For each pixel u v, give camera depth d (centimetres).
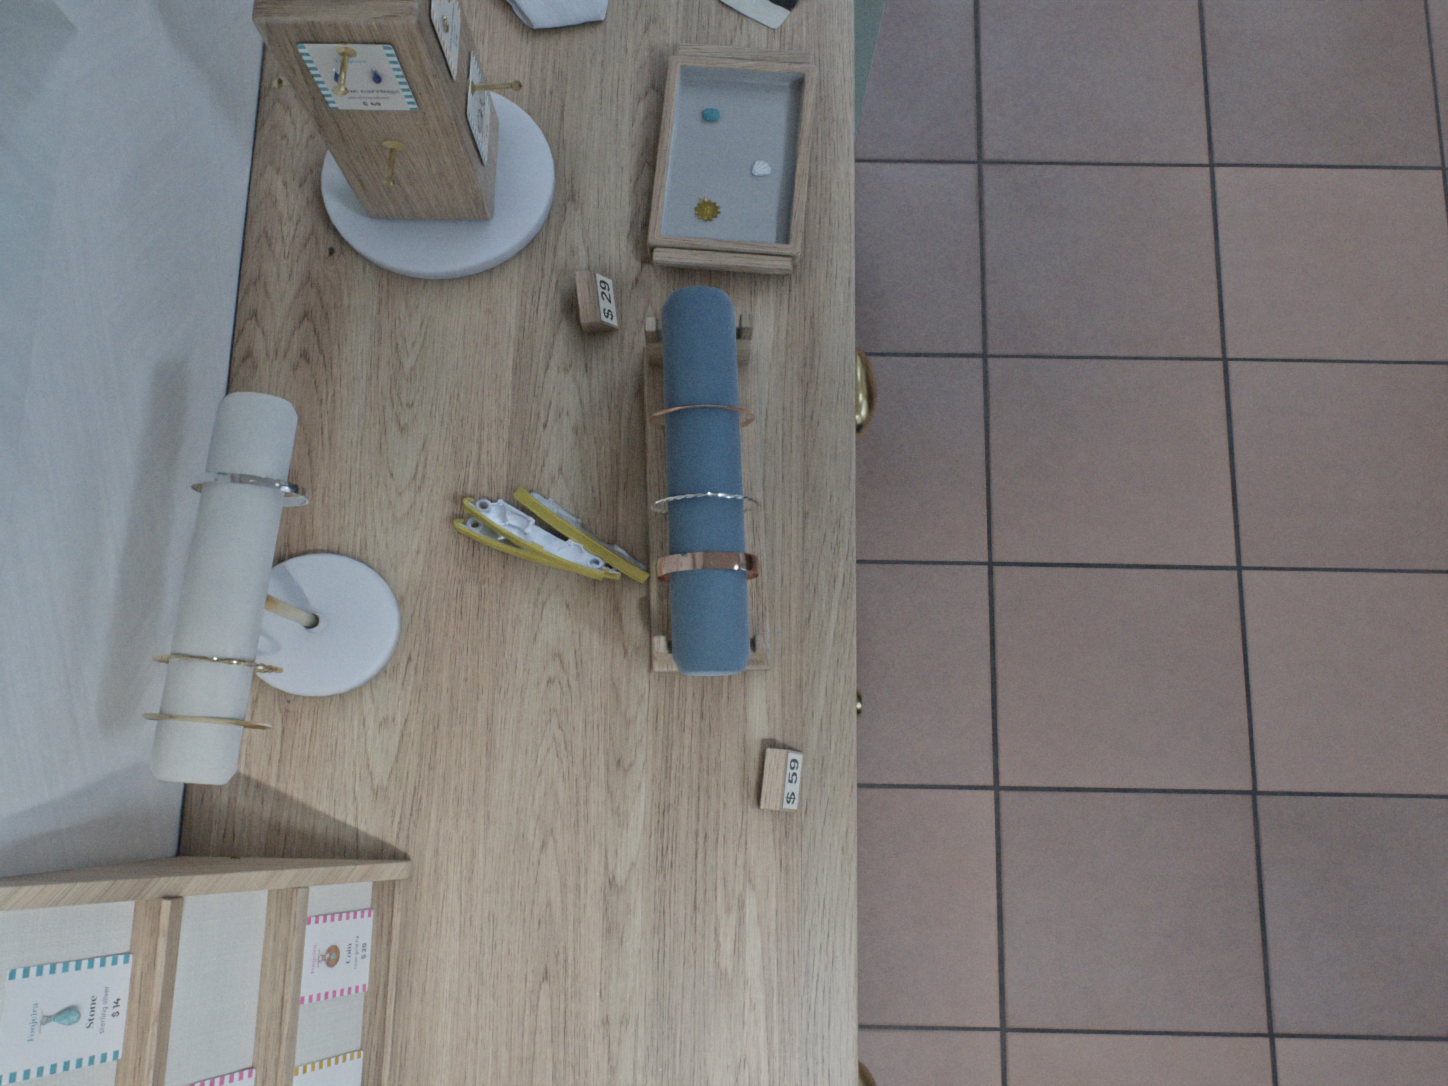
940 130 207.7
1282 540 192.9
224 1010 79.1
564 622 98.4
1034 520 193.8
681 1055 91.7
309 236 105.3
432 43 79.8
